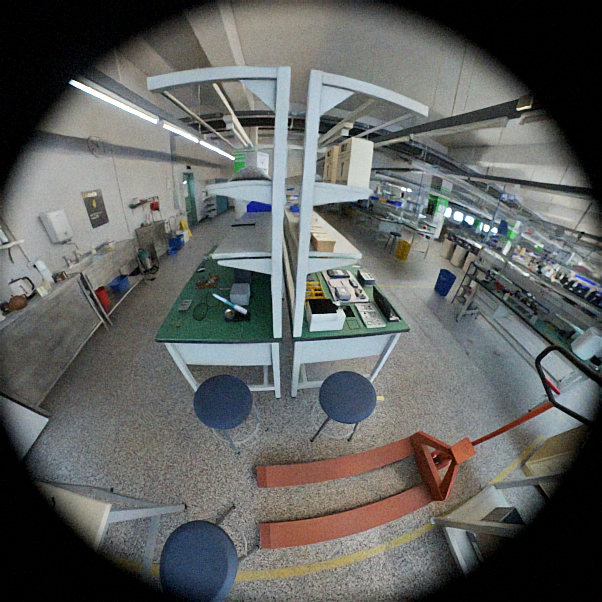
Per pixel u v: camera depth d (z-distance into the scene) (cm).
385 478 89.7
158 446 94.4
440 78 161.3
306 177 53.2
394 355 186.0
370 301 125.5
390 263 395.8
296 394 142.6
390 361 179.5
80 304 132.6
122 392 120.6
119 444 85.0
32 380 69.7
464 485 72.6
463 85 154.5
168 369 152.8
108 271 174.0
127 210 246.8
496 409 116.4
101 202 179.2
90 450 72.8
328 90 35.4
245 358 114.8
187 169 459.5
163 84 26.1
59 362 98.3
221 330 97.3
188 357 109.6
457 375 158.3
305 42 147.2
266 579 41.8
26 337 69.8
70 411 88.2
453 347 193.4
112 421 96.9
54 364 92.6
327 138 93.7
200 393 88.2
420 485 76.2
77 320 127.5
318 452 109.5
